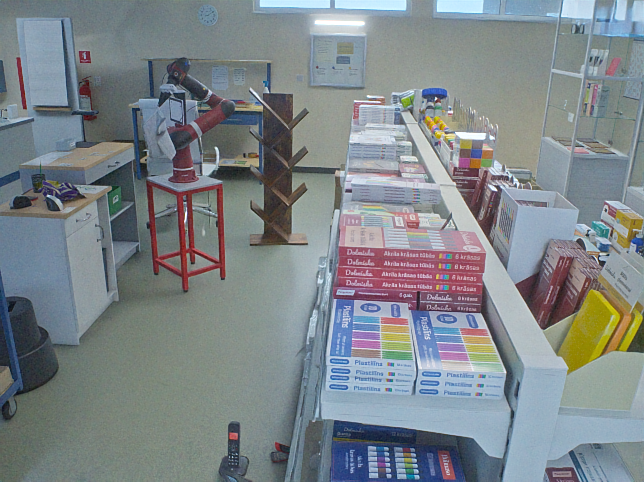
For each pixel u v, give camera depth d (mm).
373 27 6747
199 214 5632
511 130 7054
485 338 918
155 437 2536
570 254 1008
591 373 804
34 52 6225
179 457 2421
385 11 6777
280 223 5075
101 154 3934
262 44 6899
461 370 828
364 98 7043
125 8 6852
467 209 1480
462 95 6950
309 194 6426
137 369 3044
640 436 814
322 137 7246
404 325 920
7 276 3128
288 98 4703
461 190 1822
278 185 4952
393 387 845
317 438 1664
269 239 4956
